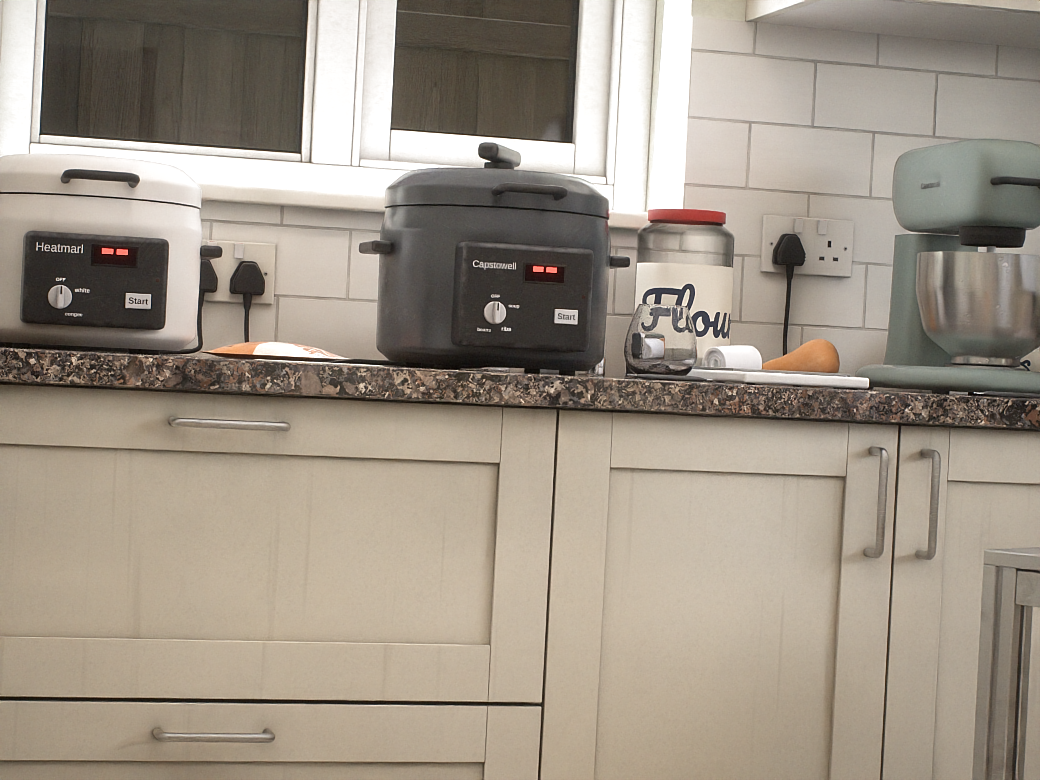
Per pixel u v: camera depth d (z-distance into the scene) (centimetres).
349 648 279.2
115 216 282.8
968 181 318.4
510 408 283.8
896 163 342.0
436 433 281.5
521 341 293.3
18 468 269.2
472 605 283.8
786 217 354.3
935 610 299.3
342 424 278.4
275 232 334.6
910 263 336.3
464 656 283.0
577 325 295.2
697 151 351.2
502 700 284.4
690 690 291.5
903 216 337.5
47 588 270.3
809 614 295.5
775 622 294.3
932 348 335.1
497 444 283.5
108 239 280.4
